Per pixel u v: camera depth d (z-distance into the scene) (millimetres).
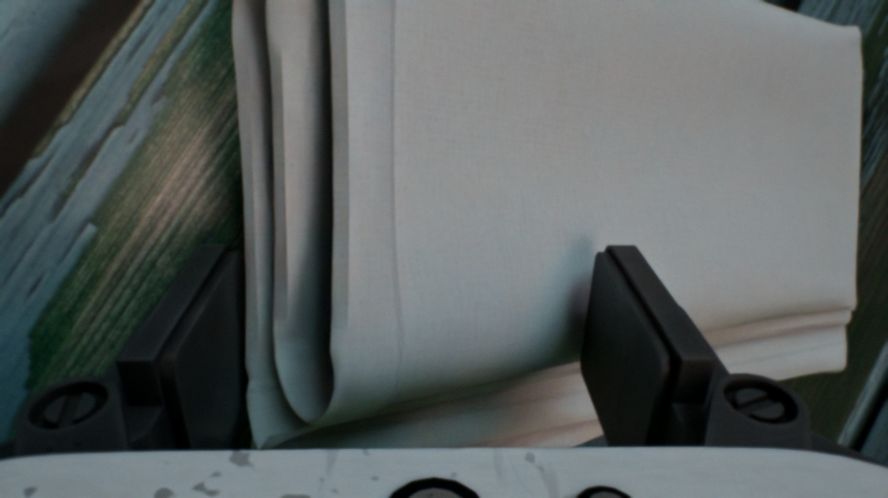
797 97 192
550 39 122
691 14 149
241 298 118
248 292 118
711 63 157
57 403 79
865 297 283
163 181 153
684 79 152
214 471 50
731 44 161
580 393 163
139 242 153
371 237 96
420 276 105
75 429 74
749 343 206
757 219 178
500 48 115
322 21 103
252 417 118
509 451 53
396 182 103
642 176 147
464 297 110
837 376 282
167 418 88
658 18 141
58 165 143
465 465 51
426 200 107
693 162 161
